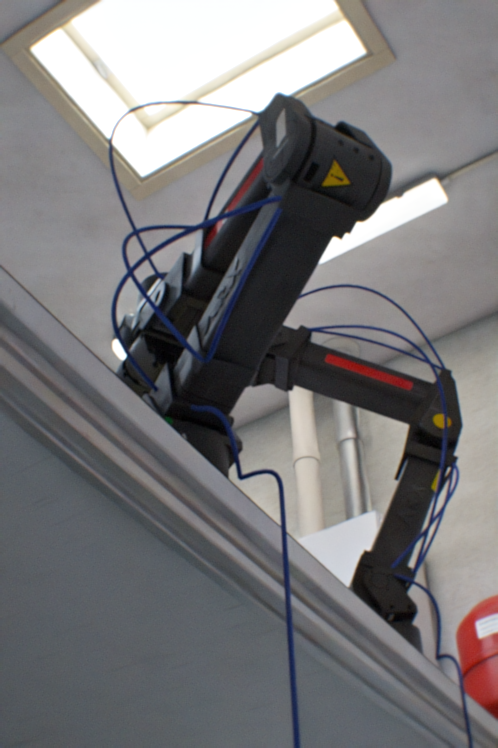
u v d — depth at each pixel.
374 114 2.692
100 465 0.654
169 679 0.941
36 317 0.605
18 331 0.597
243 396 3.520
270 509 3.300
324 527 2.955
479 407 3.054
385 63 2.558
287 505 3.268
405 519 1.141
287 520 3.227
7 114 2.647
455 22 2.482
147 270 3.083
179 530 0.711
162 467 0.690
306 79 2.627
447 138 2.753
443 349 3.291
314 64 2.656
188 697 0.973
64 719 1.011
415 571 1.074
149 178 2.822
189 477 0.707
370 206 0.743
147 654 0.902
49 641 0.881
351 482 2.942
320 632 0.815
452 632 2.630
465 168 2.812
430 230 2.998
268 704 0.990
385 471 3.118
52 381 0.613
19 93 2.601
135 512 0.682
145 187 2.836
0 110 2.637
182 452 0.703
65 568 0.791
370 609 0.899
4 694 0.965
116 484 0.666
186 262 0.926
